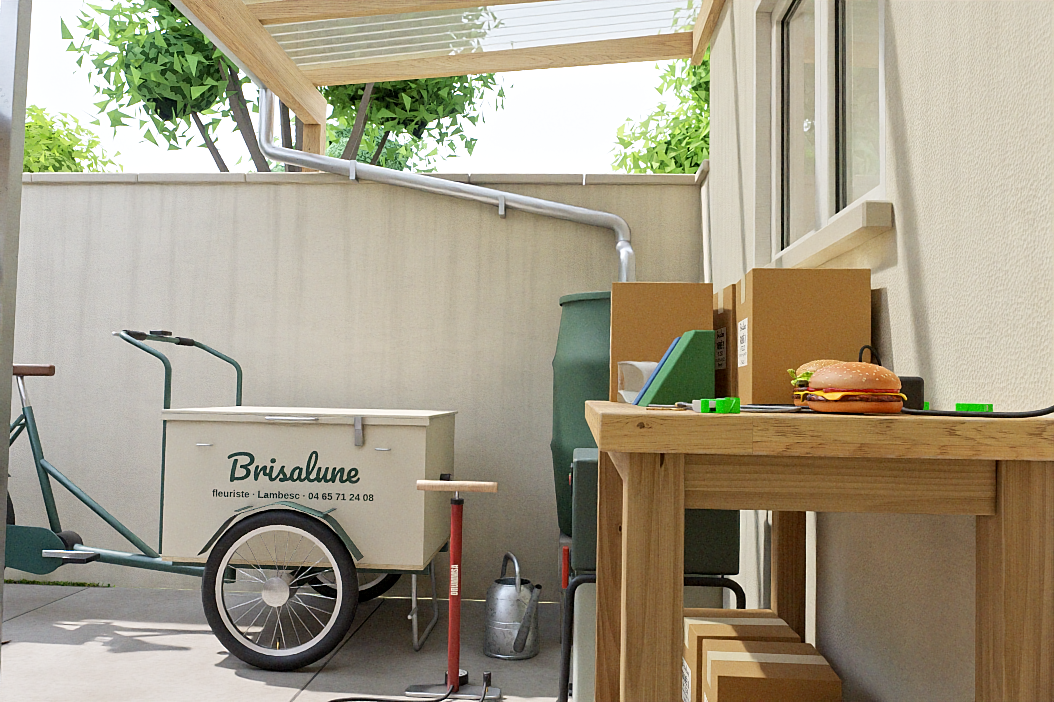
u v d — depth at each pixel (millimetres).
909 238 1300
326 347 3604
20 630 2930
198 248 3657
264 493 2713
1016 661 817
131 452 3630
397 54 3529
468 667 2657
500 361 3560
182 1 2520
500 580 2886
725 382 1672
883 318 1406
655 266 3543
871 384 858
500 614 2753
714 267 3143
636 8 3299
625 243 3347
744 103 2616
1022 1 970
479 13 3241
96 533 3622
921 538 1235
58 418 3656
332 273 3618
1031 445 797
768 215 2432
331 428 2711
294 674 2556
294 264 3630
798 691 1328
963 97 1120
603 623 1745
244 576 3577
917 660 1239
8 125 1359
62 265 3688
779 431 811
